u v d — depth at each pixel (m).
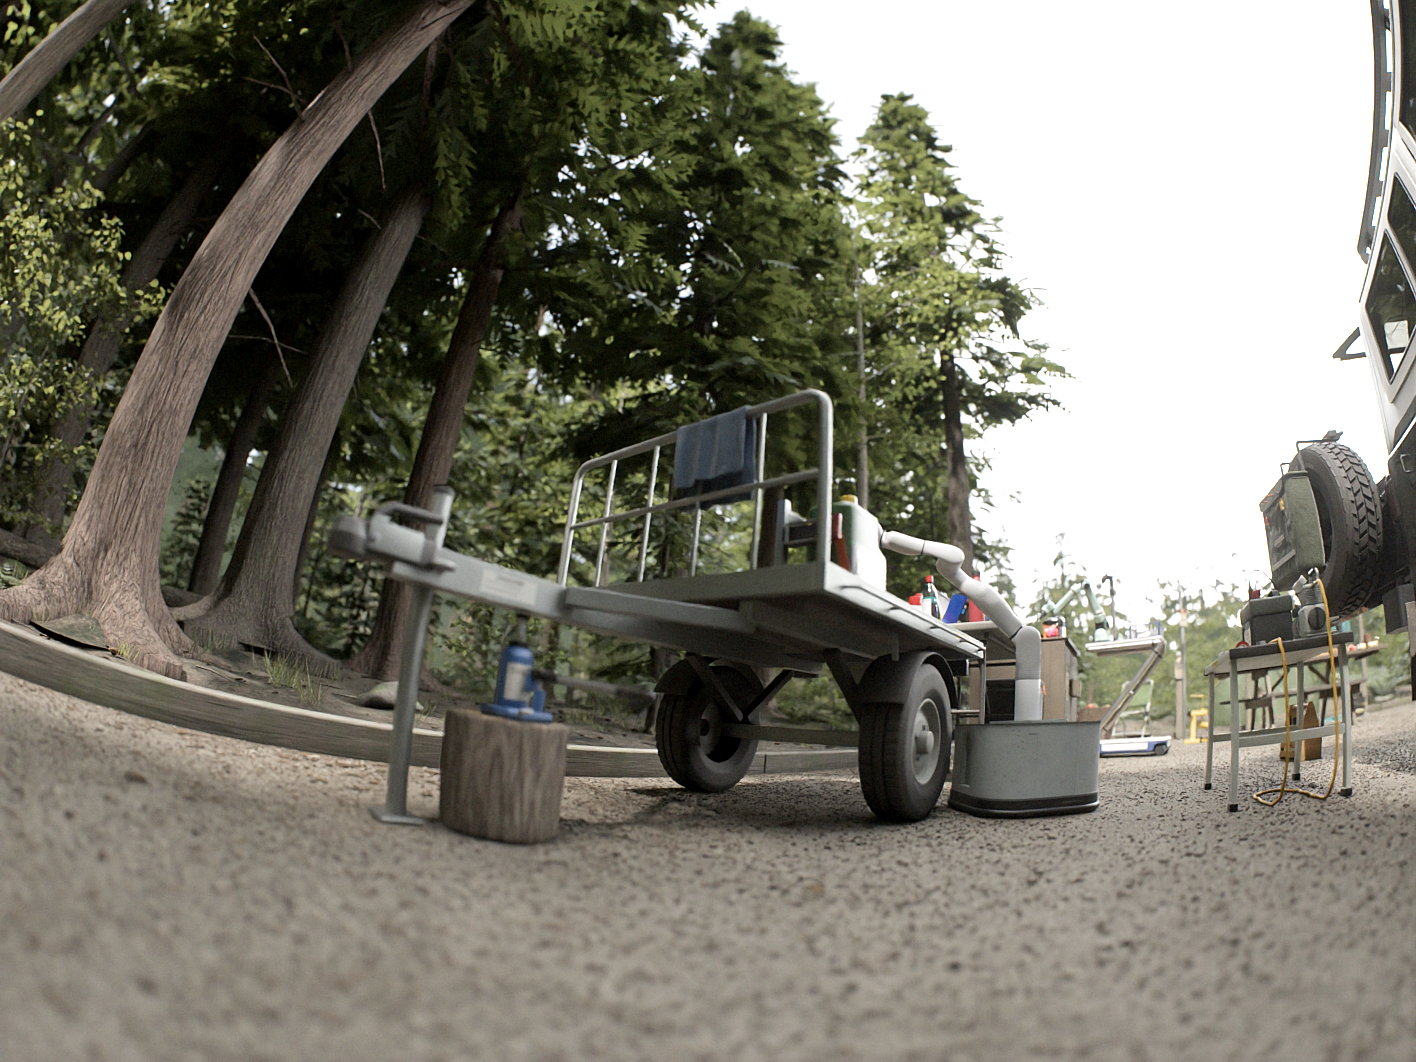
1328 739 2.337
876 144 14.778
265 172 2.399
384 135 4.299
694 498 1.510
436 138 4.366
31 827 0.241
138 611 1.764
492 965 0.449
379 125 4.098
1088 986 0.395
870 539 1.559
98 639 1.477
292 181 2.573
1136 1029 0.285
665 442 1.658
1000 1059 0.301
